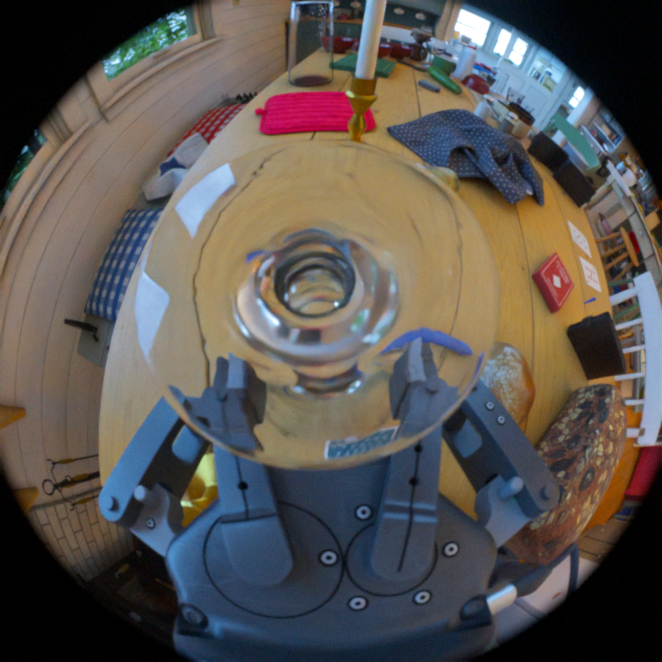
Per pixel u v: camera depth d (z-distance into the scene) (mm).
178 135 745
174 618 335
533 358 250
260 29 596
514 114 288
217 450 52
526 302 265
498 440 57
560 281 257
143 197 640
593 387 192
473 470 66
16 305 235
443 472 218
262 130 306
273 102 328
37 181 165
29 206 178
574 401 215
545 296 263
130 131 464
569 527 88
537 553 100
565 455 156
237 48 621
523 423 230
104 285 516
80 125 206
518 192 264
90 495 501
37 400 336
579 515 90
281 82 371
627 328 904
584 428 159
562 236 305
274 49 918
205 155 298
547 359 249
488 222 289
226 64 671
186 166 636
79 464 506
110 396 216
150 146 620
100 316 542
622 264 902
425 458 51
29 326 308
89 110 199
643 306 207
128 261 529
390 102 356
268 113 317
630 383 876
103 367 511
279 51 990
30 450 237
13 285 208
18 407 226
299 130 307
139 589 381
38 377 353
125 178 582
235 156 296
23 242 207
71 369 534
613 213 938
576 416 189
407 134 312
